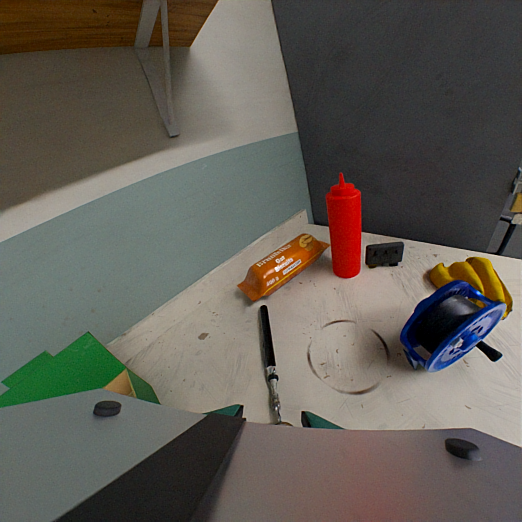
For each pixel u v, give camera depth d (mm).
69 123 201
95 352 202
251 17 317
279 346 267
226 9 283
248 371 246
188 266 373
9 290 195
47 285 224
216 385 239
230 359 269
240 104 359
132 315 316
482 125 233
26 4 113
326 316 287
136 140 260
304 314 304
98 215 251
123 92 230
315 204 587
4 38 129
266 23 342
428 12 205
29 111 173
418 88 266
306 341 261
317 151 480
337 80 347
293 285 371
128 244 289
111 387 212
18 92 162
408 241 375
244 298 378
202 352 292
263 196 462
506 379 144
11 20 119
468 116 240
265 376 234
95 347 203
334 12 278
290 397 203
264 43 353
